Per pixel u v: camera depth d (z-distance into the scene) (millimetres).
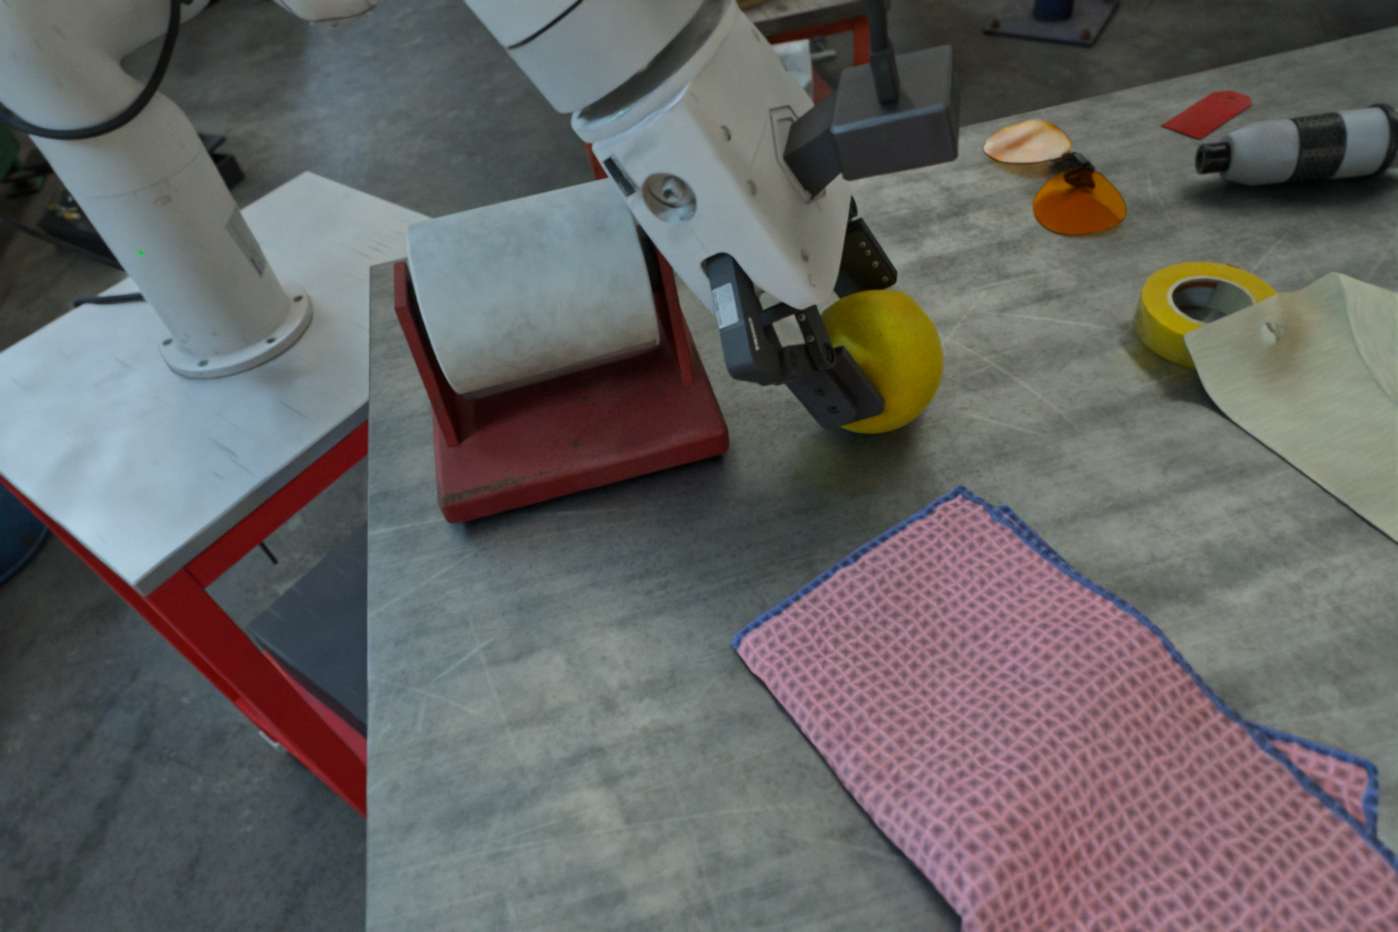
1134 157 577
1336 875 283
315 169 2438
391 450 468
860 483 419
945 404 448
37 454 687
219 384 720
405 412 487
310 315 767
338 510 1579
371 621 396
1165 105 616
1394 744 314
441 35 2973
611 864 315
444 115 2572
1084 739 307
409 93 2697
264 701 720
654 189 334
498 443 431
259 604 1458
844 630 360
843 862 307
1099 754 305
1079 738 307
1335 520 378
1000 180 576
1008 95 2307
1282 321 433
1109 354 459
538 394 452
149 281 676
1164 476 403
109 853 1202
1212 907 281
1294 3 2482
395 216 865
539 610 391
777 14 1767
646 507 424
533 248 384
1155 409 431
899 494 413
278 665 1089
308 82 2832
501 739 352
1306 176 526
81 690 1382
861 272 442
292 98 2764
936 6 2715
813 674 346
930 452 428
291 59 2973
